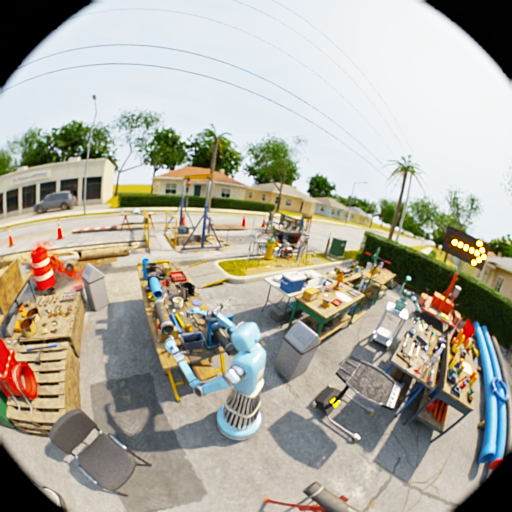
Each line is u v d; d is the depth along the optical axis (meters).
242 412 1.294
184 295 2.390
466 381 1.107
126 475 0.551
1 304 0.742
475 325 3.566
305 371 2.515
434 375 1.477
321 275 4.257
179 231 8.304
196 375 1.893
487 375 1.502
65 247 4.747
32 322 1.234
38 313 1.466
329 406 1.863
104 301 2.841
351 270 4.852
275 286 3.374
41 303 1.741
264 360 1.240
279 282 3.551
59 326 1.598
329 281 3.954
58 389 0.888
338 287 3.542
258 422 1.530
